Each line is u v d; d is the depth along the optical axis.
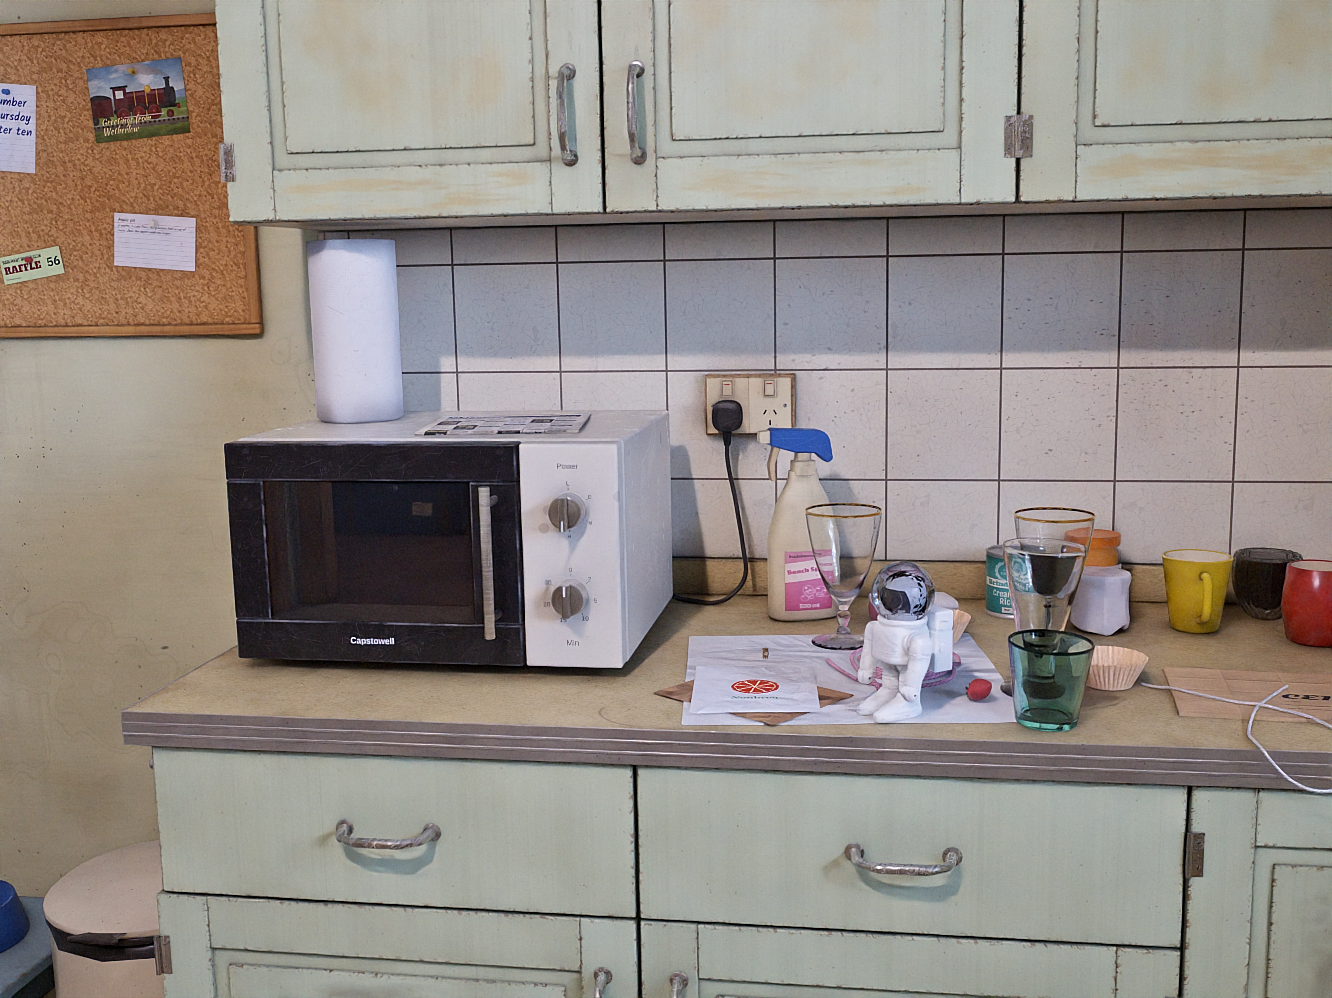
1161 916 1.356
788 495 1.803
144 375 2.083
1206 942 1.353
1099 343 1.854
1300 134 1.488
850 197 1.567
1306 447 1.834
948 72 1.535
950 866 1.352
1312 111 1.479
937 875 1.385
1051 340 1.863
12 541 2.162
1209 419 1.848
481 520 1.517
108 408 2.101
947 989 1.403
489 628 1.535
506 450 1.545
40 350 2.103
